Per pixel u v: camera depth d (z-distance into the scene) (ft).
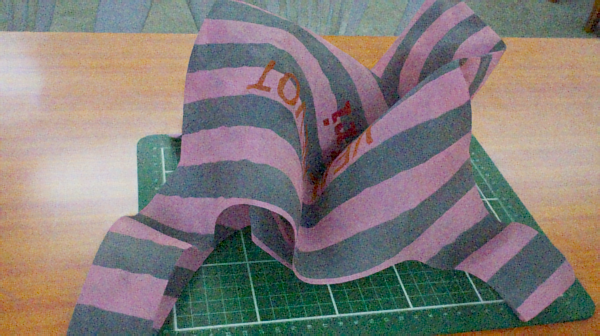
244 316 1.289
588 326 1.382
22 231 1.416
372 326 1.305
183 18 7.953
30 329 1.218
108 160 1.646
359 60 2.240
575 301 1.425
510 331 1.347
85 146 1.681
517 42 2.510
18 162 1.600
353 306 1.341
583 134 2.015
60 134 1.710
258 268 1.396
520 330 1.352
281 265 1.411
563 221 1.658
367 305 1.348
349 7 8.801
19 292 1.283
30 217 1.453
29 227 1.428
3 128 1.703
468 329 1.327
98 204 1.512
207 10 3.342
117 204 1.519
